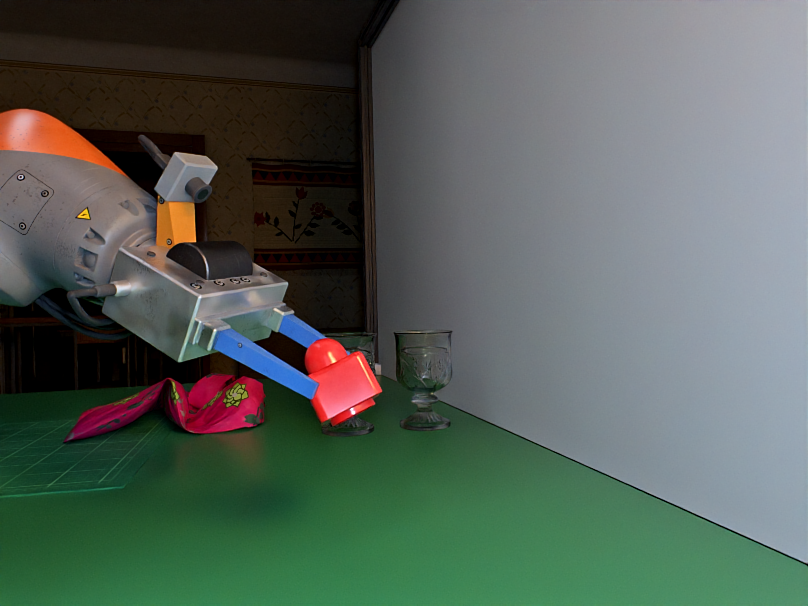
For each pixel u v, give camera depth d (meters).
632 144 0.611
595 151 0.671
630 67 0.611
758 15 0.467
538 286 0.797
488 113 0.931
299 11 3.619
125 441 0.871
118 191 0.494
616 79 0.633
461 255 1.047
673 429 0.565
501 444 0.813
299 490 0.636
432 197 1.181
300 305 4.399
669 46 0.558
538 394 0.804
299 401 1.195
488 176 0.936
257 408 0.967
